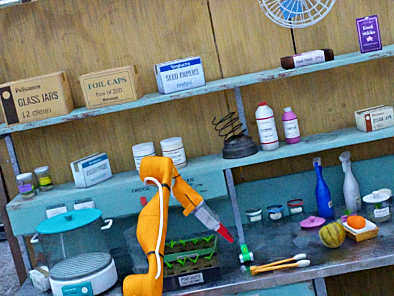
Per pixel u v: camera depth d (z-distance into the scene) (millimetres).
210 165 2742
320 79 2905
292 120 2790
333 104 2926
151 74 2915
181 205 2792
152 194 2764
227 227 2980
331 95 2918
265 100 2928
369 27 2701
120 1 2855
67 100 2777
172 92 2729
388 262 2340
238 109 2866
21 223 2801
